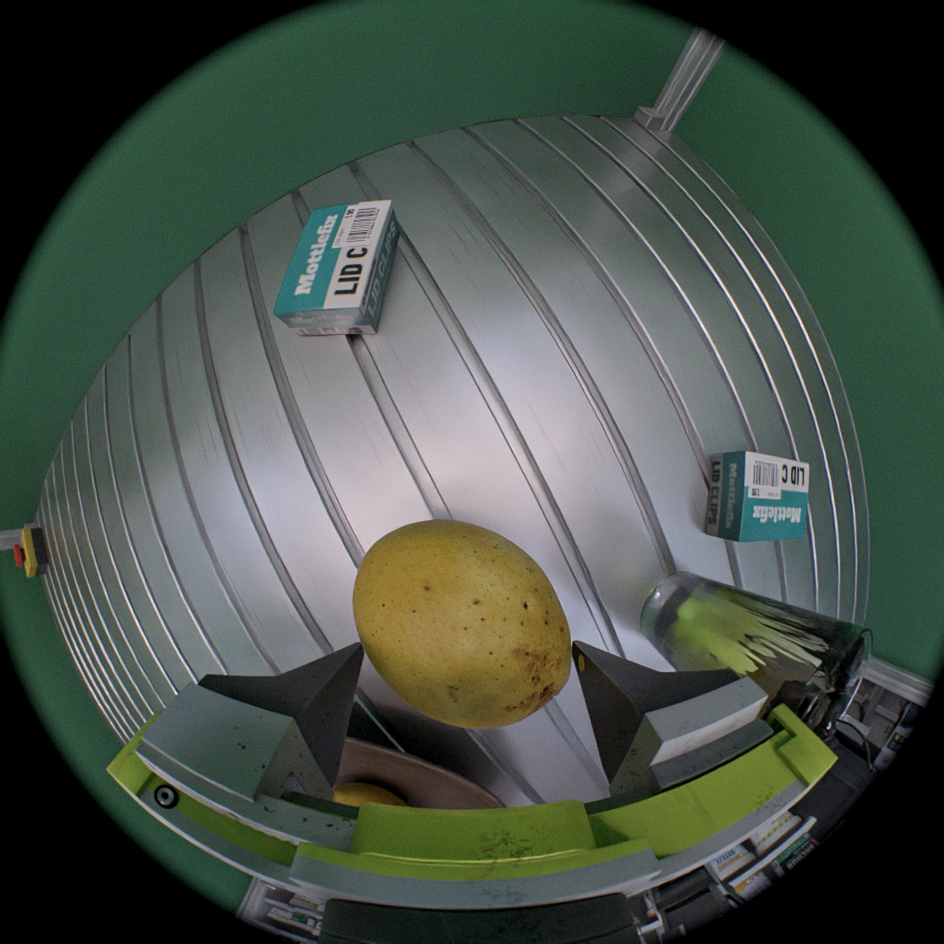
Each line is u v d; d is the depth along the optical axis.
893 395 0.138
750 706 0.051
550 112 0.202
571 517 0.206
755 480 0.169
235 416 0.199
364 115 0.150
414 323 0.203
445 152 0.204
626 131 0.210
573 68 0.130
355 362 0.202
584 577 0.219
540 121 0.207
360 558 0.214
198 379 0.198
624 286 0.208
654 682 0.075
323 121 0.137
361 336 0.204
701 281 0.210
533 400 0.206
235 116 0.081
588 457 0.207
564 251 0.206
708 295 0.210
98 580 0.191
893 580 0.166
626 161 0.209
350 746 0.176
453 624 0.093
